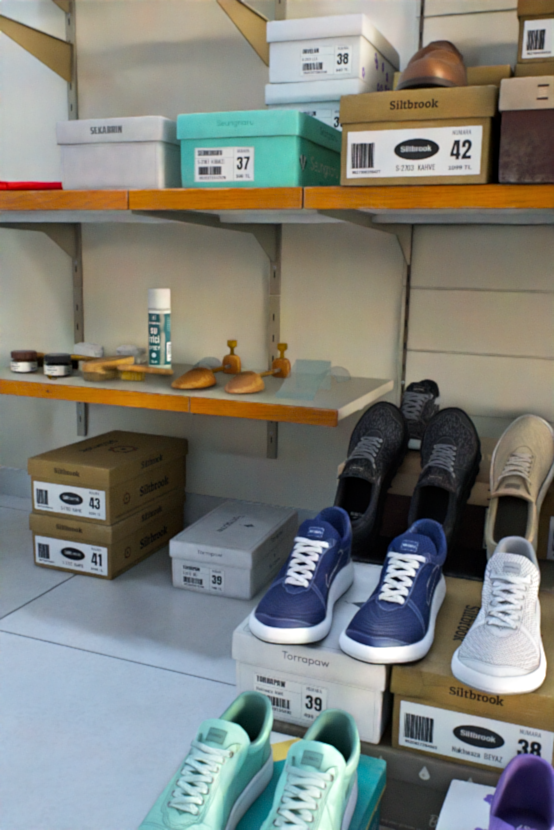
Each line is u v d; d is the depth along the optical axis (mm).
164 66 1926
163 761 1115
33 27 1854
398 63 1684
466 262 1734
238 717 929
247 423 2009
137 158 1290
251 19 1700
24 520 2108
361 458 1291
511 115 1045
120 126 1288
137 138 1279
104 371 1728
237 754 829
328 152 1332
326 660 979
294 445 1971
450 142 1089
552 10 1317
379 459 1303
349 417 1905
